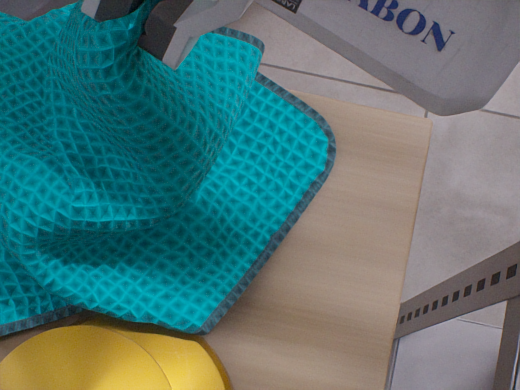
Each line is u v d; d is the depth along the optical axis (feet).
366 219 1.409
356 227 1.407
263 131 1.415
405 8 0.882
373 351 1.380
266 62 3.977
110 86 1.082
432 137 3.945
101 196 1.214
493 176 3.926
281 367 1.373
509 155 3.942
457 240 3.882
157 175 1.200
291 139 1.414
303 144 1.414
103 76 1.074
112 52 1.053
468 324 3.501
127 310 1.300
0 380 0.847
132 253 1.344
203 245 1.360
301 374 1.372
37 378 0.843
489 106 3.972
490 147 3.945
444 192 3.911
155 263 1.341
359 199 1.414
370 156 1.424
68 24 1.168
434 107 0.939
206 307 1.319
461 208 3.903
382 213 1.411
